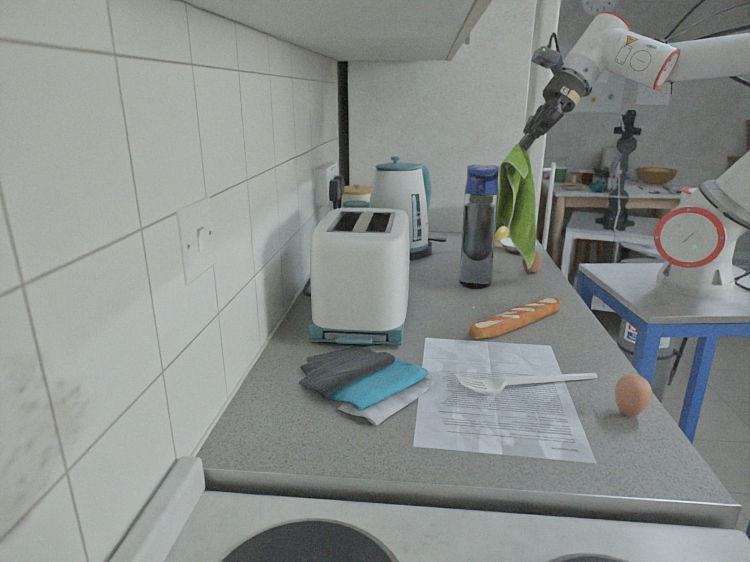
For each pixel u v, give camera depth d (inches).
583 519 21.18
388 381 28.33
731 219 36.33
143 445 19.58
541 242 151.58
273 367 31.52
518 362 32.11
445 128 59.82
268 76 33.42
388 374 29.36
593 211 147.25
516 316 36.48
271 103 34.25
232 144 27.59
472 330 34.52
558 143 142.20
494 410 27.22
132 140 18.18
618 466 23.14
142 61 18.65
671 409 89.83
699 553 19.59
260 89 31.91
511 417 26.63
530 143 42.04
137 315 18.87
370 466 23.12
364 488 22.42
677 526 20.84
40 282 14.01
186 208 22.25
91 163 15.99
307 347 34.02
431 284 45.37
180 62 21.51
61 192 14.71
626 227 111.95
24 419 13.60
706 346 53.82
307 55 43.97
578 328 36.84
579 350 33.66
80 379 15.80
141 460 19.47
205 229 24.23
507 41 56.25
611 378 30.33
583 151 142.25
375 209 40.20
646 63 39.09
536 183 60.84
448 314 39.17
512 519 21.15
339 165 63.65
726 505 20.94
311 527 20.35
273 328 36.44
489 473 22.70
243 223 29.67
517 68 57.02
